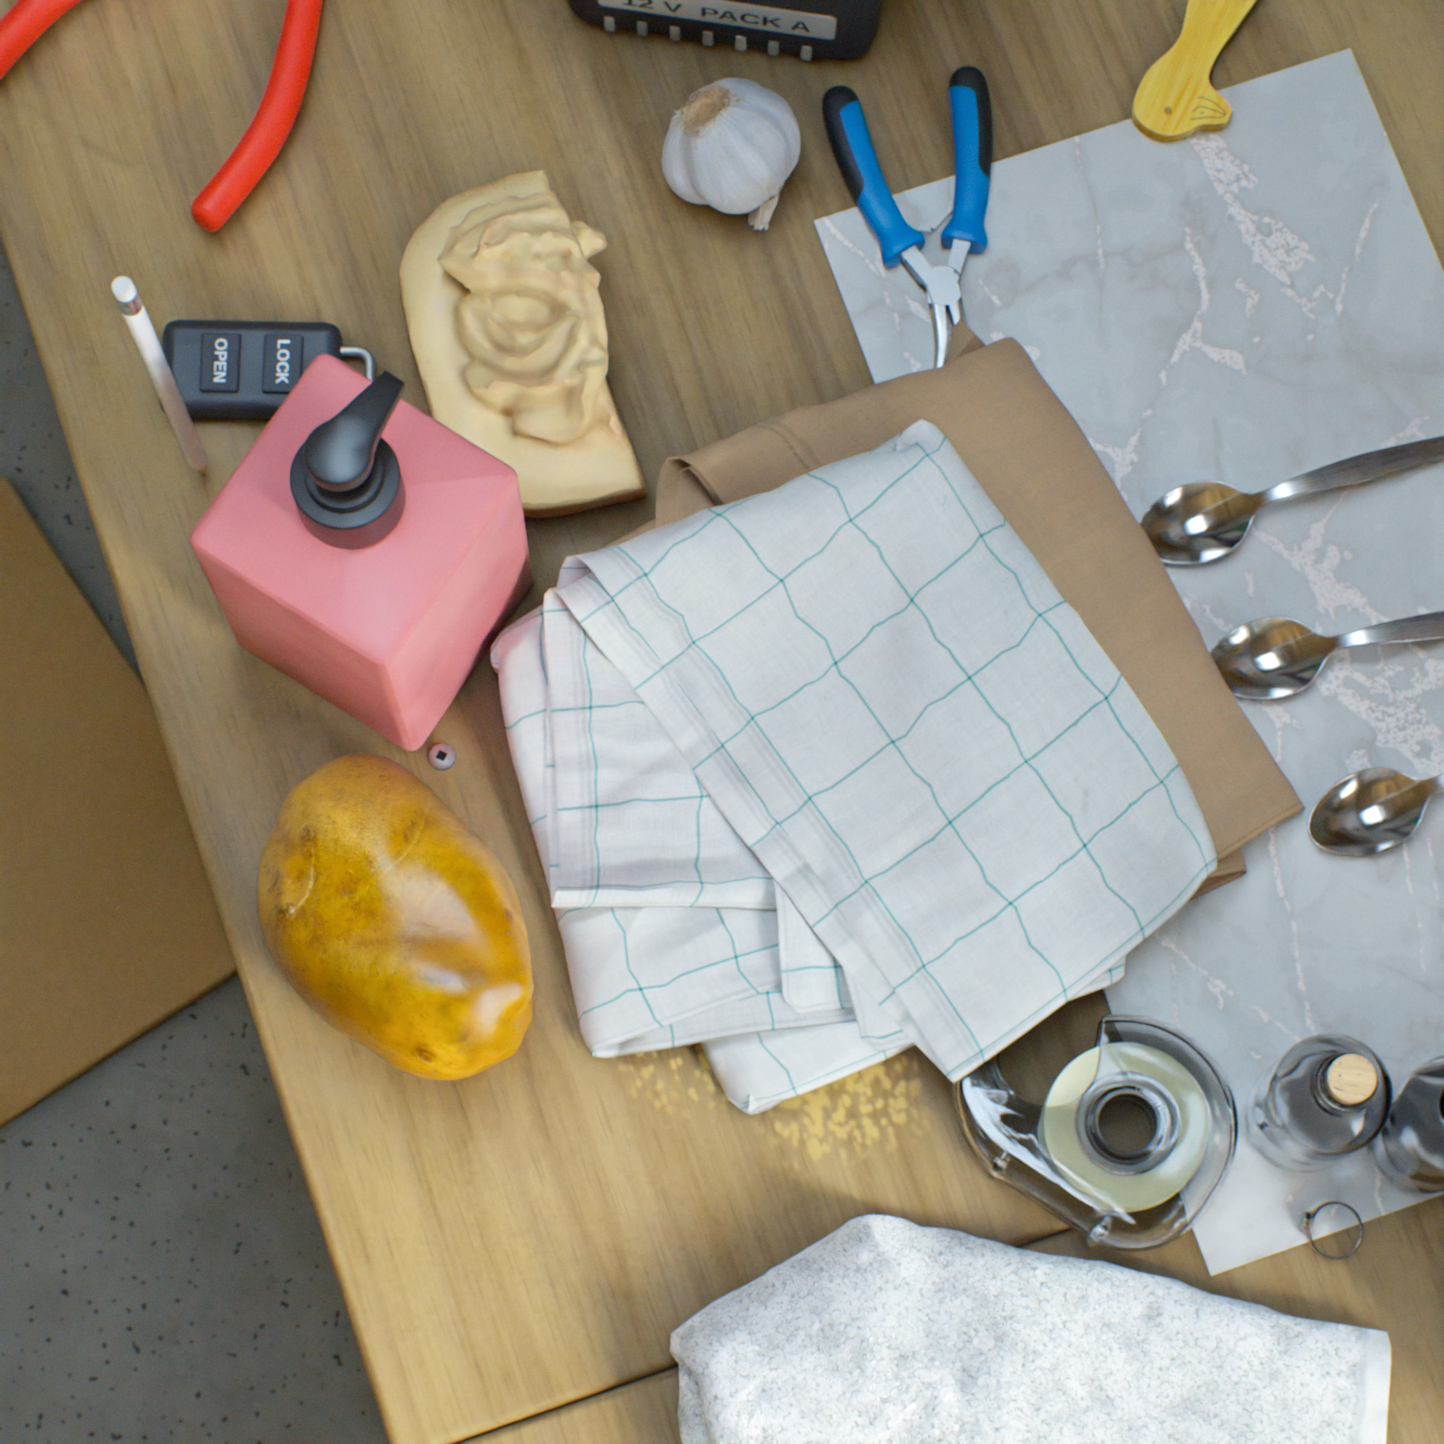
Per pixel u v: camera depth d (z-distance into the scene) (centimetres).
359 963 116.1
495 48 131.1
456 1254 121.1
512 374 123.8
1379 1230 121.6
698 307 128.9
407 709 119.2
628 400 128.0
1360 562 126.9
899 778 121.6
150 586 126.3
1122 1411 118.5
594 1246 121.2
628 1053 121.9
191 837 214.5
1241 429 127.9
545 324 123.9
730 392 128.2
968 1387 117.8
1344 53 131.3
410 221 129.5
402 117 130.4
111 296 128.7
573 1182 121.7
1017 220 129.7
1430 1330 120.9
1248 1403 118.6
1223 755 123.0
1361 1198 121.8
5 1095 210.8
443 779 124.8
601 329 123.1
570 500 124.3
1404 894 124.2
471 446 114.4
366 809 117.2
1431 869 124.4
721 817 122.4
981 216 128.6
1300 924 123.9
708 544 121.7
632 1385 120.3
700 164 125.9
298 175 129.8
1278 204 129.9
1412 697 125.8
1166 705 123.0
